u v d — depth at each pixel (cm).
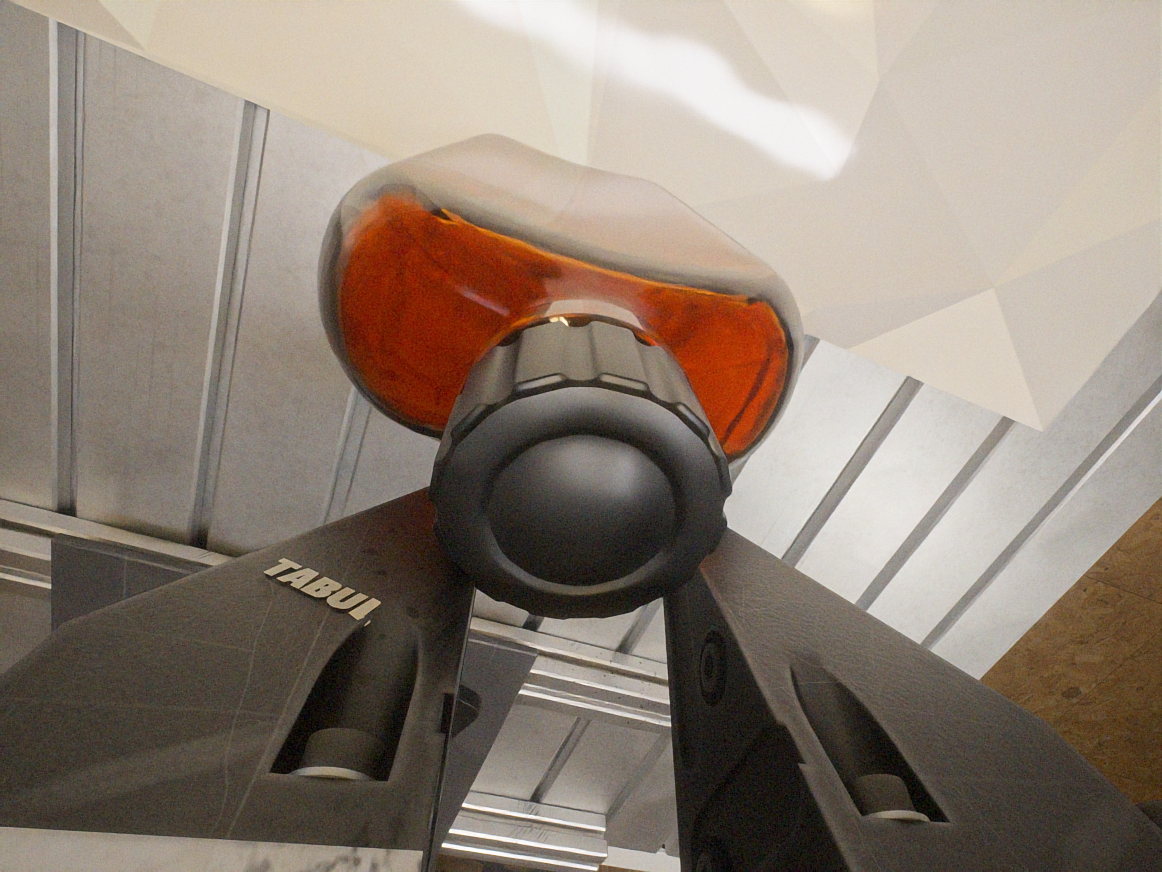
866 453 32.0
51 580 27.9
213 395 28.6
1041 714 171.9
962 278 27.3
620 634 36.8
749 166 24.5
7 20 20.8
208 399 28.2
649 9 21.8
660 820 46.7
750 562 8.5
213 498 30.6
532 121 23.2
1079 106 24.2
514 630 35.5
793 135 24.0
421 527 7.6
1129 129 24.7
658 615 36.3
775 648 6.6
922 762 5.3
